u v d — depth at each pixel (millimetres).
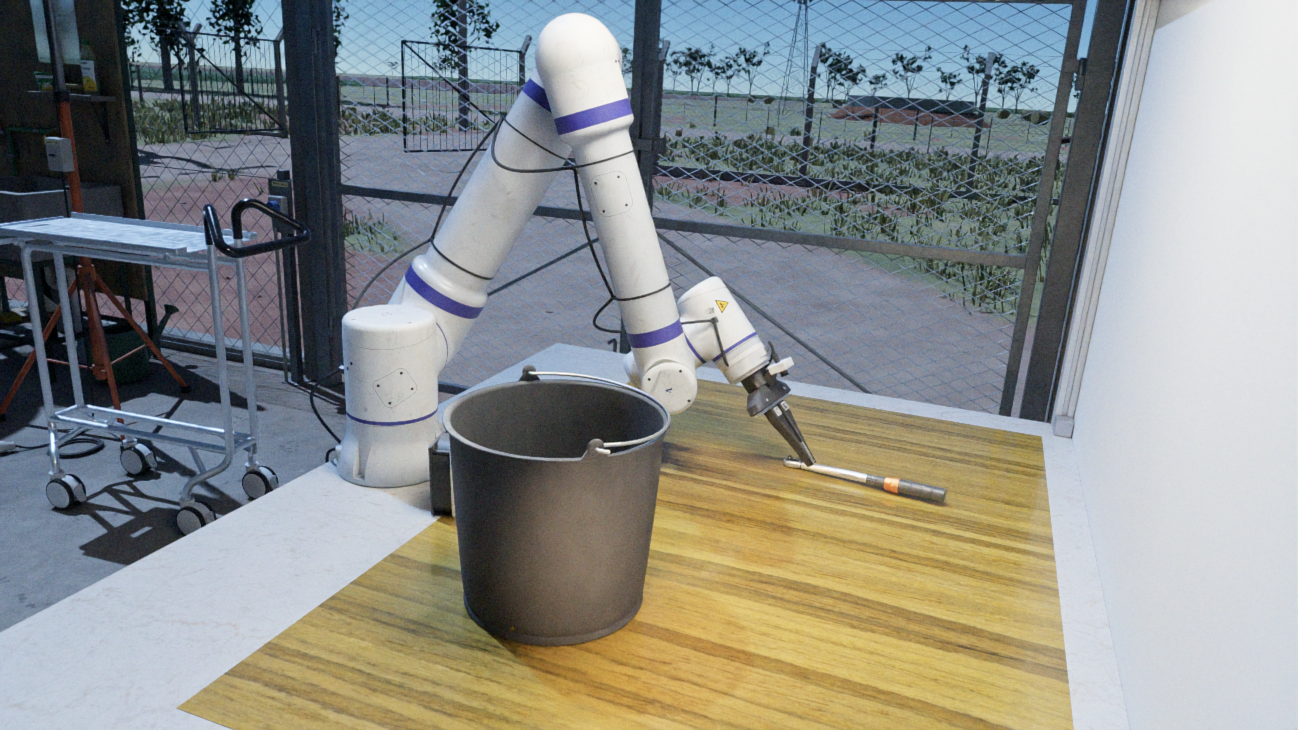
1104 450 1506
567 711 1005
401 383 1498
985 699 1065
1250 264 863
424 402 1539
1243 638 717
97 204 4114
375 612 1170
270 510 1426
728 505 1530
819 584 1297
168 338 4625
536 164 1569
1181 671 868
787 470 1687
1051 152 2899
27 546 2698
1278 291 771
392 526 1397
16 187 4329
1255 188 888
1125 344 1473
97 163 4252
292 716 973
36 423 3602
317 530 1372
